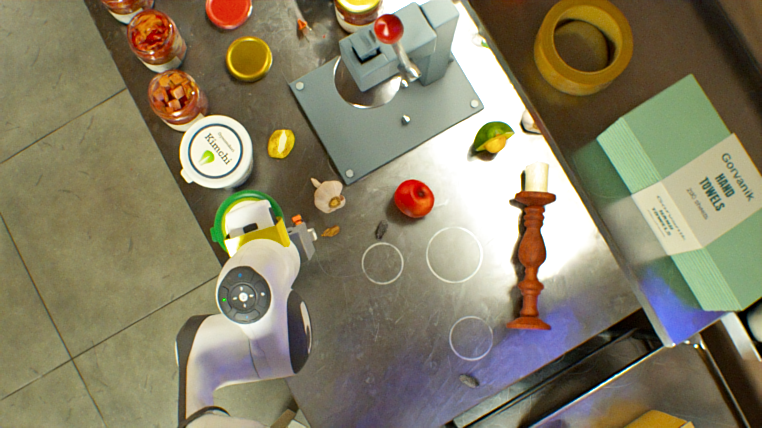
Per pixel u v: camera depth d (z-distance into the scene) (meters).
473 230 1.524
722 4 0.961
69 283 2.393
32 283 2.395
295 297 1.146
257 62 1.548
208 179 1.397
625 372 1.502
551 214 1.525
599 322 1.504
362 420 1.491
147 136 2.435
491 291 1.512
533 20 0.997
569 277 1.513
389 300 1.513
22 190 2.423
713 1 0.969
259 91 1.555
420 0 1.570
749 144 0.979
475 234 1.523
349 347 1.505
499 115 1.545
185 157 1.401
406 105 1.537
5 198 2.422
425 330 1.506
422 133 1.531
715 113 0.872
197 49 1.565
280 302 1.102
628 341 1.870
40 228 2.411
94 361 2.369
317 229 1.527
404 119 1.518
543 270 1.515
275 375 1.141
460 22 1.564
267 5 1.572
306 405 1.495
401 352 1.503
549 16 0.948
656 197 0.898
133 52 1.566
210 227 1.530
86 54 2.464
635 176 0.929
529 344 1.502
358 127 1.533
